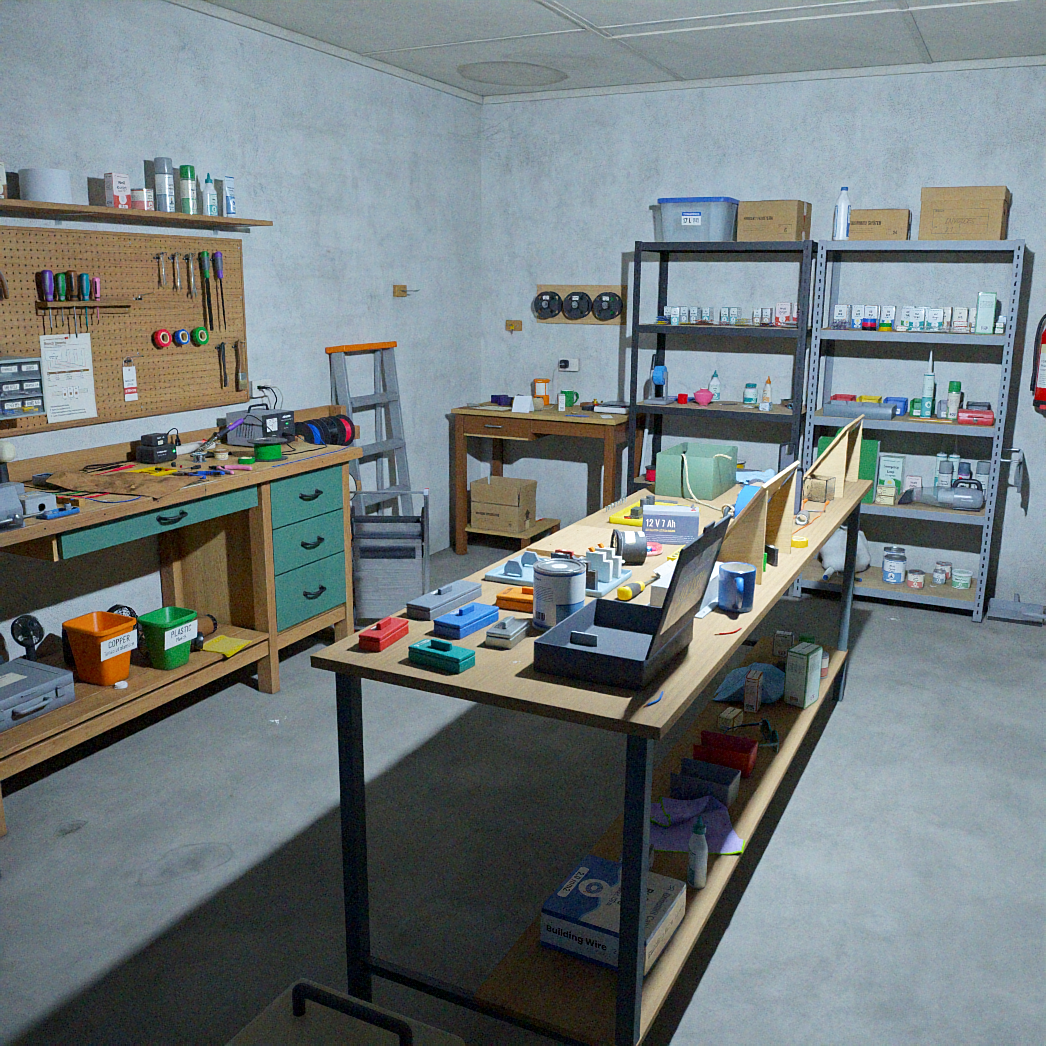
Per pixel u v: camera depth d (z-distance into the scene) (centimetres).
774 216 494.0
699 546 174.9
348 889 202.3
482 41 445.5
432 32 433.3
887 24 408.9
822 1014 217.1
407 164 523.2
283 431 417.2
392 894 259.8
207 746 342.0
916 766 332.0
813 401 490.5
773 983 227.0
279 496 377.0
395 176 514.8
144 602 395.3
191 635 347.5
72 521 288.1
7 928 242.9
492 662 187.0
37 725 298.3
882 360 514.1
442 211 558.8
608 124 552.2
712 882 231.1
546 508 617.8
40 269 334.0
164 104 375.6
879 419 480.4
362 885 202.5
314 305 468.7
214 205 390.1
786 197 518.6
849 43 442.3
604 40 444.7
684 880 231.8
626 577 239.5
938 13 390.6
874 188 499.1
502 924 247.9
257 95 419.1
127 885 261.7
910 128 486.2
